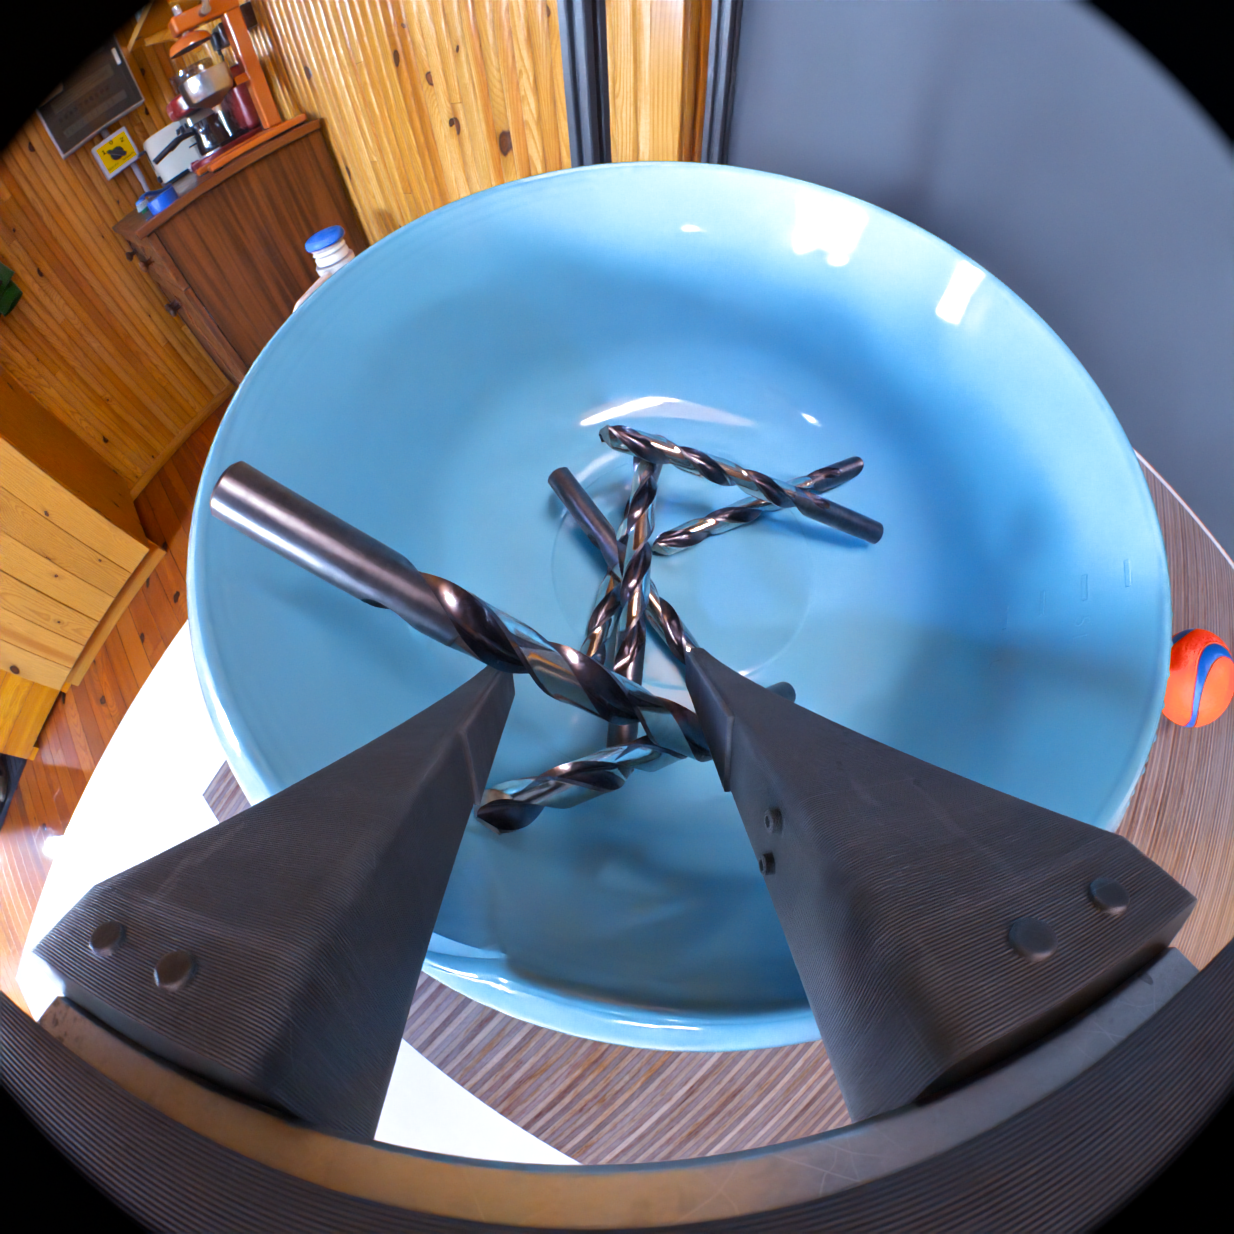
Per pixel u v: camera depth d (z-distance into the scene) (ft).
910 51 0.500
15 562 1.999
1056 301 0.810
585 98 0.570
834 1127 0.427
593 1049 0.505
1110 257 0.590
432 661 0.594
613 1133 0.447
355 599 0.482
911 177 0.825
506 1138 0.441
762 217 0.571
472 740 0.261
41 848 2.483
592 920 0.259
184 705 0.691
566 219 0.574
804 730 0.221
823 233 0.554
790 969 0.212
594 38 0.462
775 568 0.746
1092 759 0.249
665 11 0.709
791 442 0.823
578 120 0.631
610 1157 0.428
